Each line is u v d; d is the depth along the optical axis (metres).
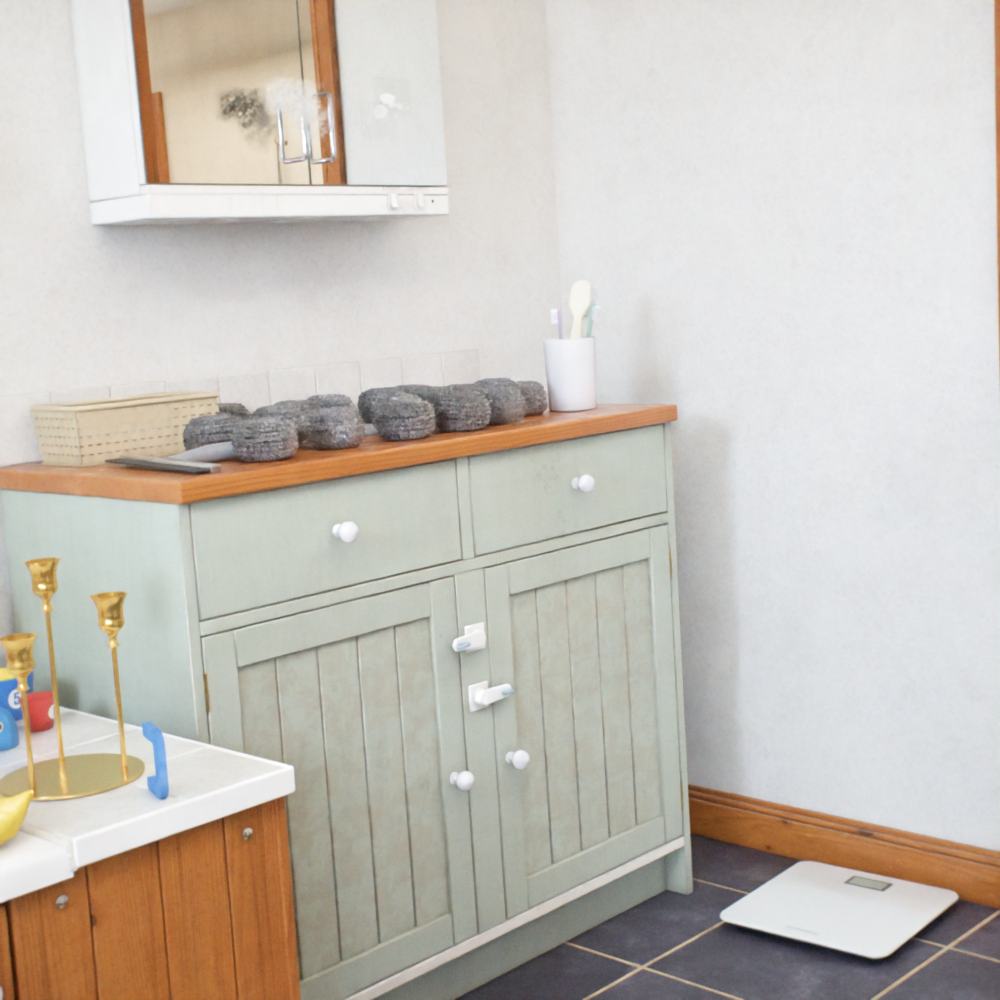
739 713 2.958
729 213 2.820
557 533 2.463
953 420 2.576
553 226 3.092
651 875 2.752
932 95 2.525
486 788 2.372
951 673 2.642
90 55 2.287
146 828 1.635
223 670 2.008
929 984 2.368
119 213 2.293
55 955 1.580
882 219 2.614
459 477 2.300
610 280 3.028
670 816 2.710
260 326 2.585
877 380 2.661
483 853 2.374
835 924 2.546
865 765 2.783
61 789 1.729
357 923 2.205
